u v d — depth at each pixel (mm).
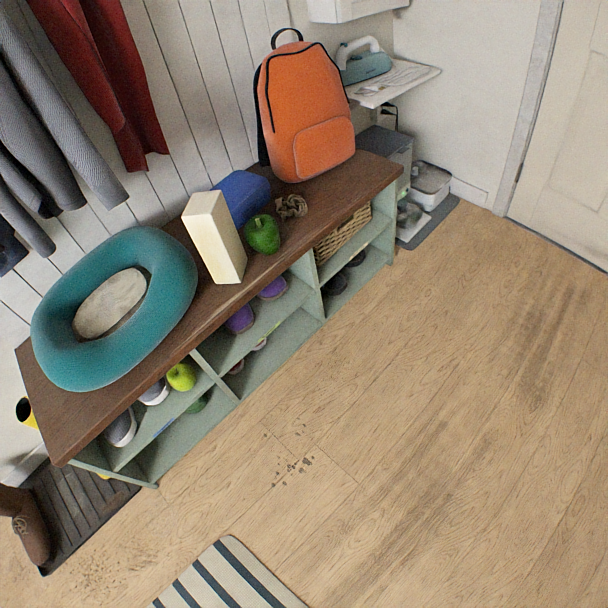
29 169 458
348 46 978
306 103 810
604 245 1112
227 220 709
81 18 445
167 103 775
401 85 1036
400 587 729
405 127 1507
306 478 942
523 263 1268
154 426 836
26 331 792
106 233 848
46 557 789
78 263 756
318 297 1061
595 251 1160
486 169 1340
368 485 906
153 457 969
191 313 767
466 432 946
